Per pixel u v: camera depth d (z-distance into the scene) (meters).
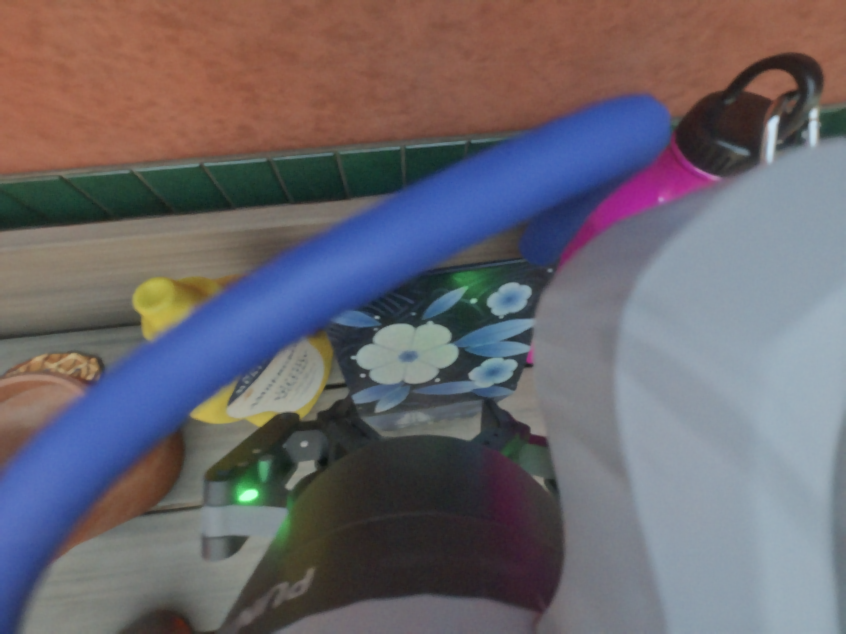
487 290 0.119
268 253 0.260
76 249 0.231
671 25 0.196
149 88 0.196
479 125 0.243
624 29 0.195
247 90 0.203
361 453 0.073
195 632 0.246
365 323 0.123
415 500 0.052
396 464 0.064
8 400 0.225
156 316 0.141
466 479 0.059
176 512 0.276
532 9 0.181
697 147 0.123
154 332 0.156
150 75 0.190
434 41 0.190
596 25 0.191
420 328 0.129
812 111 0.106
